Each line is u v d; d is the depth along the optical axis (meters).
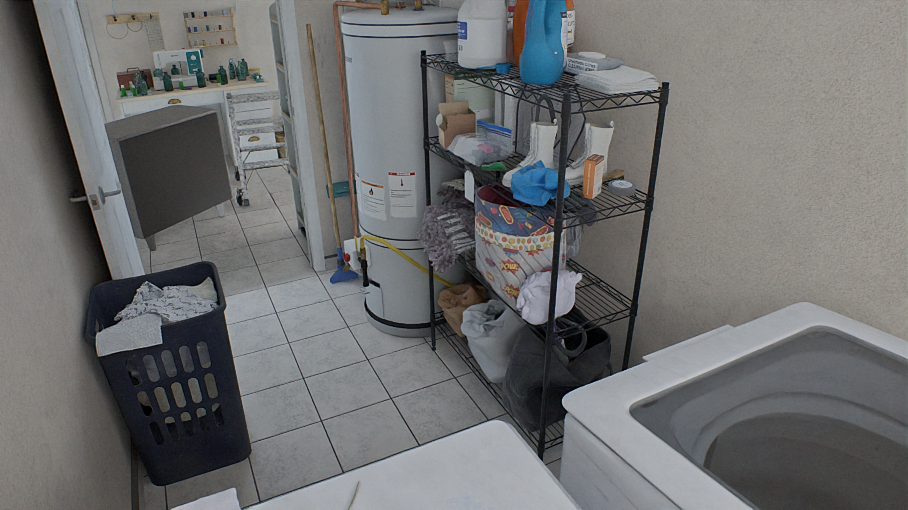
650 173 1.690
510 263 1.822
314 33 2.925
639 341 2.036
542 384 1.901
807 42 1.272
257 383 2.552
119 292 2.038
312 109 3.077
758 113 1.427
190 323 1.803
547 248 1.807
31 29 1.956
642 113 1.790
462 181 2.417
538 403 1.974
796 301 1.441
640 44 1.733
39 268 1.470
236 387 2.022
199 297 1.991
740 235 1.557
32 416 1.162
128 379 1.800
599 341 2.122
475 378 2.571
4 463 0.963
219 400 1.985
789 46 1.313
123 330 1.735
